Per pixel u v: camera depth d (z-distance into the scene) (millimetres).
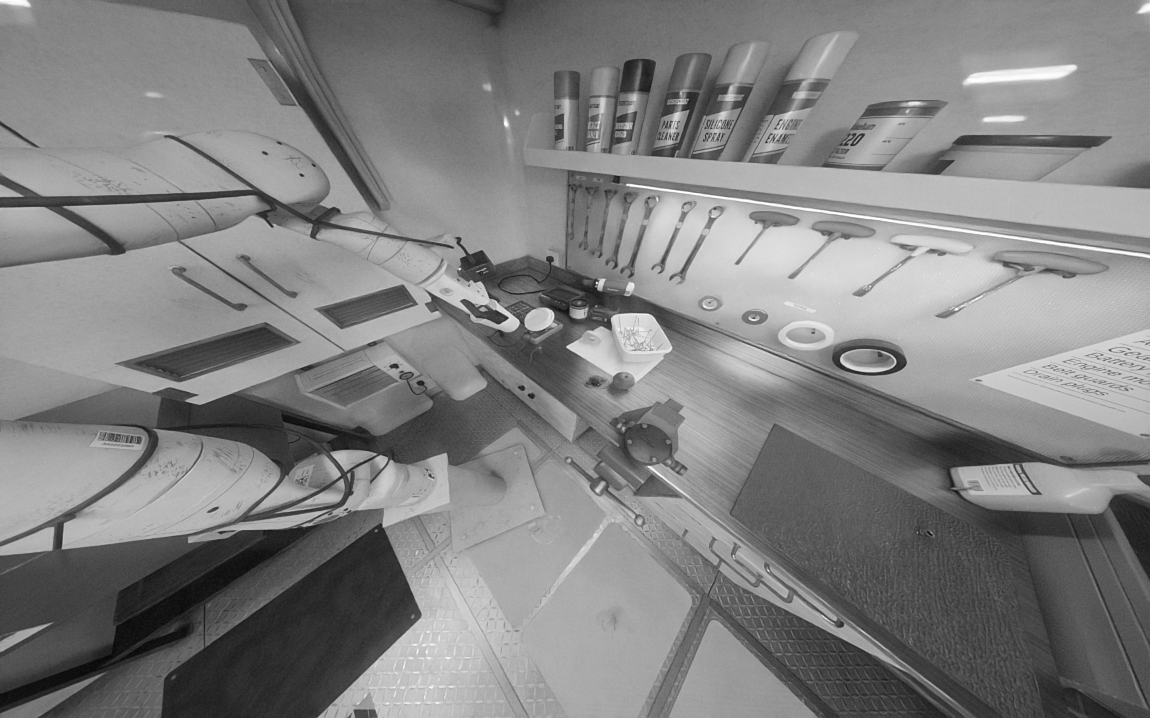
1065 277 340
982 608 405
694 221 664
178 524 193
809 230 535
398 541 1048
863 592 416
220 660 804
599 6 528
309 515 292
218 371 595
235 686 767
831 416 685
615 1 508
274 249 521
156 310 471
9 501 129
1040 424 493
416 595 927
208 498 200
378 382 1085
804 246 546
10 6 267
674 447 592
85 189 145
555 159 637
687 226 684
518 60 715
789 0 382
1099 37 275
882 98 383
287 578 955
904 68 357
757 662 821
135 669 789
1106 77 285
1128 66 275
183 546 596
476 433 1431
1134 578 377
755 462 582
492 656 821
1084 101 299
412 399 1499
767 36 415
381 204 759
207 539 593
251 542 878
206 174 186
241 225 471
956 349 493
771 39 415
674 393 736
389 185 775
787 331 688
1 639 467
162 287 457
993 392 498
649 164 497
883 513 506
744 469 571
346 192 536
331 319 683
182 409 629
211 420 671
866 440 632
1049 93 308
